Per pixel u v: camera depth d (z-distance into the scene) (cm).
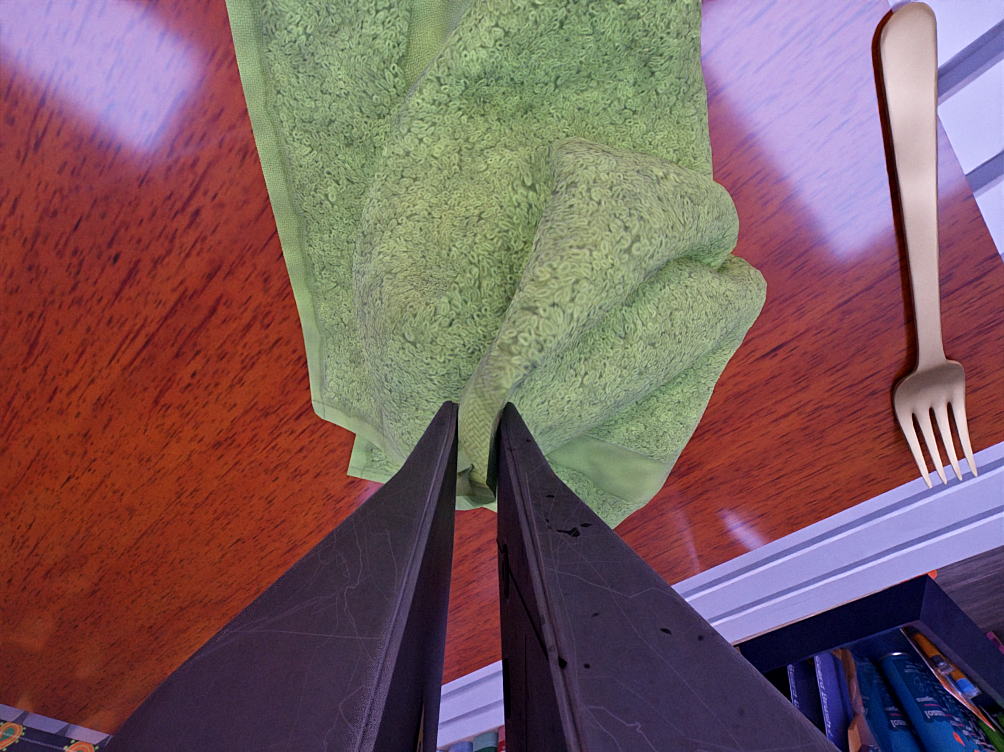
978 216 17.8
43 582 33.7
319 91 15.6
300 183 17.3
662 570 31.2
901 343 21.0
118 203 18.3
